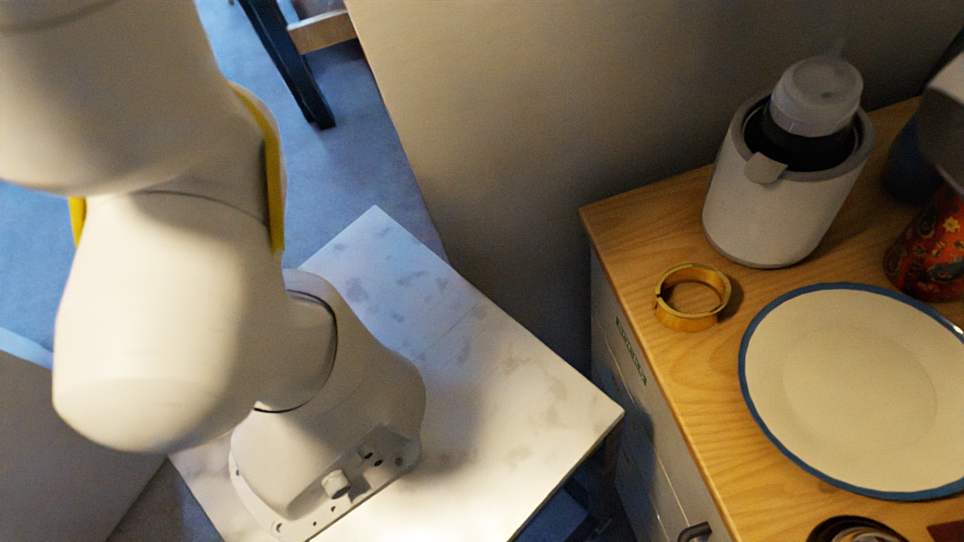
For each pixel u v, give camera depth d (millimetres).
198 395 306
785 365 566
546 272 896
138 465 1542
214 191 349
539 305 980
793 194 507
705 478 540
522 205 741
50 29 199
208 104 270
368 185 1988
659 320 611
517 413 639
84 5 200
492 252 810
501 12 510
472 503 602
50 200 2179
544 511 1409
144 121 242
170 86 243
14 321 1932
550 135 650
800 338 576
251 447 580
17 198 2208
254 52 2419
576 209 780
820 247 625
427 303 723
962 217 491
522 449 620
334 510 620
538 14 522
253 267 350
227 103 292
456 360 680
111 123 233
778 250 576
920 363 549
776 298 584
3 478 1248
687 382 578
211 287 322
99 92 222
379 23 488
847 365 558
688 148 737
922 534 492
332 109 2191
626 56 588
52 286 1981
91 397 293
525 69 567
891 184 630
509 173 683
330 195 1992
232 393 320
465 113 591
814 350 569
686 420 561
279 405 491
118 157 246
